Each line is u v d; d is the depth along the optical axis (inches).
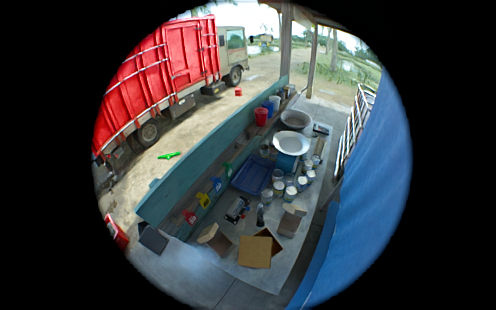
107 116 53.74
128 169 85.32
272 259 25.76
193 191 25.95
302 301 30.53
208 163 27.61
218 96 159.25
